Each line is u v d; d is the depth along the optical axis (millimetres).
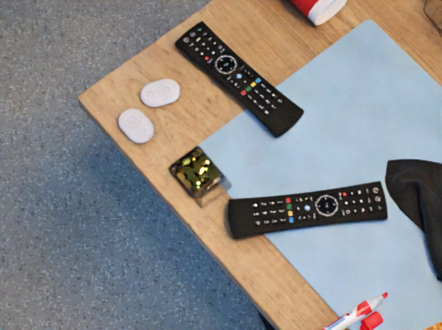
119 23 2513
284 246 1508
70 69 2464
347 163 1559
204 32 1623
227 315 2234
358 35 1645
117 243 2296
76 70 2463
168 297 2249
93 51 2483
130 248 2292
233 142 1572
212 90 1609
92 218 2319
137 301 2245
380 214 1504
